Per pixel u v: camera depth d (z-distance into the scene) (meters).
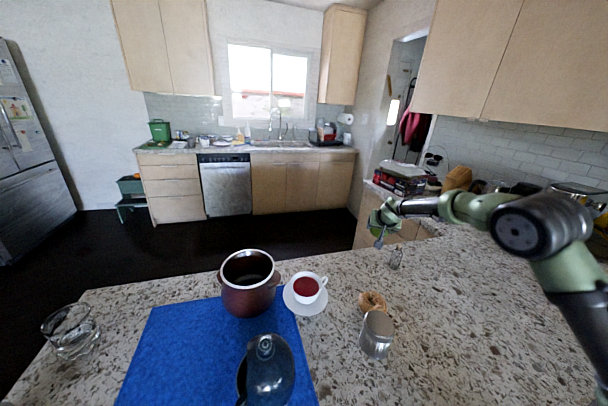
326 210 3.264
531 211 0.257
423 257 0.908
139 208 2.960
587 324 0.237
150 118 2.618
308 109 3.155
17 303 1.597
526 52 0.964
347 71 2.745
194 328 0.570
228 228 2.661
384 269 0.827
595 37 0.779
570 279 0.244
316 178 2.942
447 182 1.522
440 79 1.374
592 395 0.494
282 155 2.670
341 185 3.108
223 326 0.580
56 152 2.502
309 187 2.969
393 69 2.292
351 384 0.483
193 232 2.539
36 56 2.147
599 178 0.980
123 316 0.592
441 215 0.397
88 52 2.239
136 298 0.645
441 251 0.954
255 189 2.754
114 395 0.440
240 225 2.739
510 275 0.842
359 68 2.772
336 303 0.674
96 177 2.718
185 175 2.442
